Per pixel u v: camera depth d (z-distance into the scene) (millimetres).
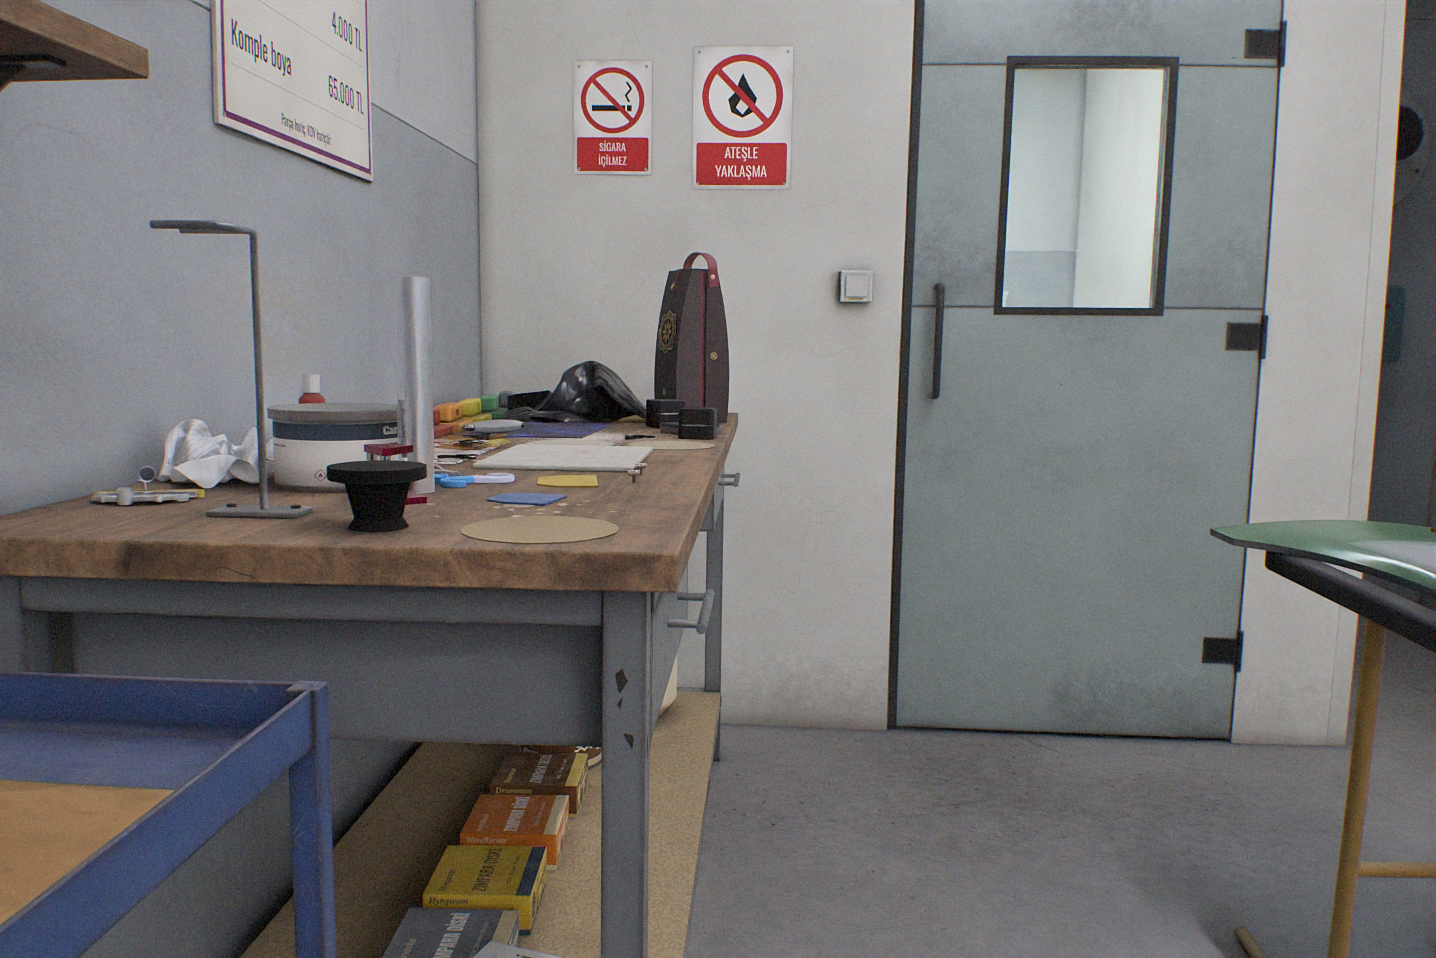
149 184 1381
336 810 2036
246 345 1648
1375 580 4416
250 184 1650
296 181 1808
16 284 1138
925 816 2491
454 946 1504
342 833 2068
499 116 2882
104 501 1186
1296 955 1932
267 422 1721
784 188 2856
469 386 2854
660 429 2143
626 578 965
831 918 2052
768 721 3045
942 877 2213
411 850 1913
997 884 2188
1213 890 2169
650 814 2063
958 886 2178
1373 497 4375
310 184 1863
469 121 2816
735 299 2903
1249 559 2906
